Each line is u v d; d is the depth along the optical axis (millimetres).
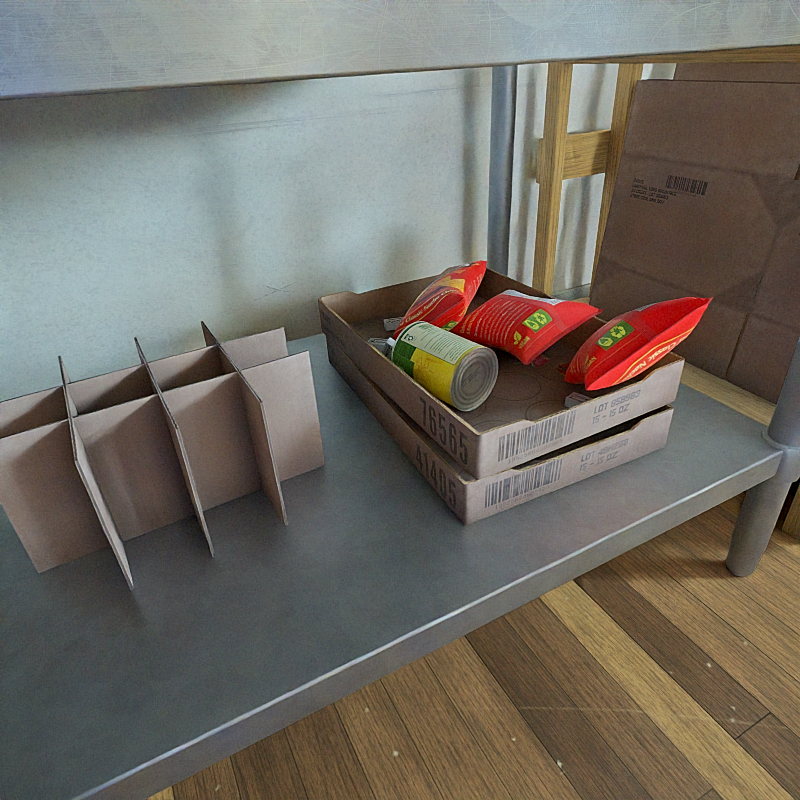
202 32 213
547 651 699
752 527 731
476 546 556
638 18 297
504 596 517
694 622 725
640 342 546
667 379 629
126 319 914
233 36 218
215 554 562
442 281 785
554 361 747
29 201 788
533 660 690
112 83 207
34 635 491
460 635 511
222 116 852
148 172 839
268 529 588
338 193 986
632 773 579
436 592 511
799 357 619
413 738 618
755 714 624
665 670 672
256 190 921
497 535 567
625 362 547
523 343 688
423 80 969
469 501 563
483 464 544
